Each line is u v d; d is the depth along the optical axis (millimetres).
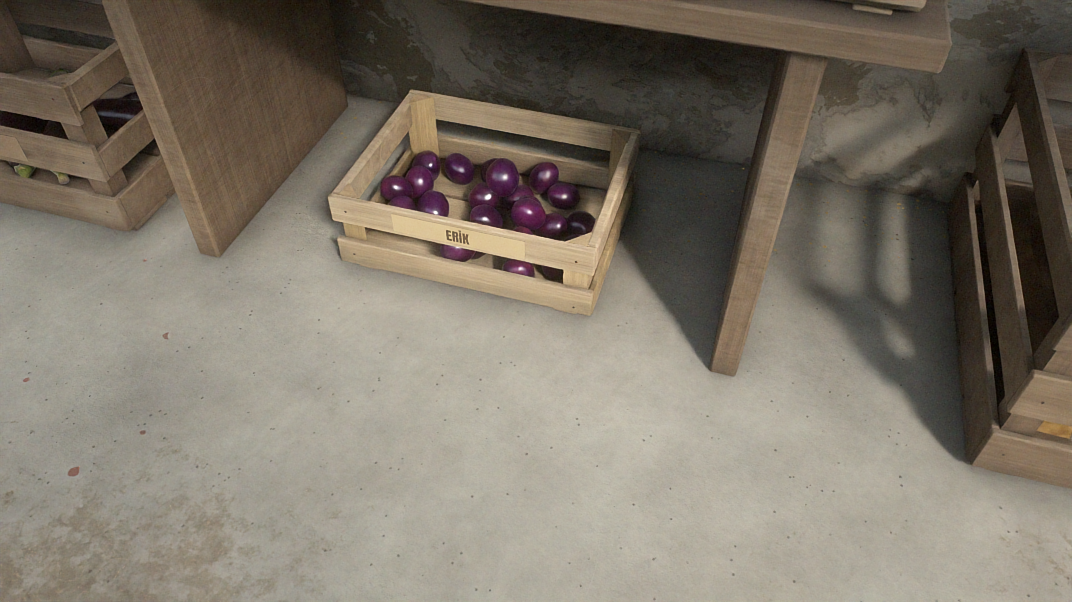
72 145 1015
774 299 1051
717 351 936
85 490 844
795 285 1070
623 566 794
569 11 684
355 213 1003
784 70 681
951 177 1165
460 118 1171
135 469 863
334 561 793
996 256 925
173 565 788
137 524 818
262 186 1152
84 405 920
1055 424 883
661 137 1259
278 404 924
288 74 1155
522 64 1241
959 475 871
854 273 1087
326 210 1164
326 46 1239
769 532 821
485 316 1024
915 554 806
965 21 1014
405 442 891
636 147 1093
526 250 961
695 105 1204
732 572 791
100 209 1090
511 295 1024
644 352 986
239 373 955
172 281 1060
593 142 1133
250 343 987
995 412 841
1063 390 758
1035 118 899
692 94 1193
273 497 841
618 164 1053
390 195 1112
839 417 922
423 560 795
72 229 1129
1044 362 759
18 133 1030
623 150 1076
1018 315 825
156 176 1136
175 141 957
